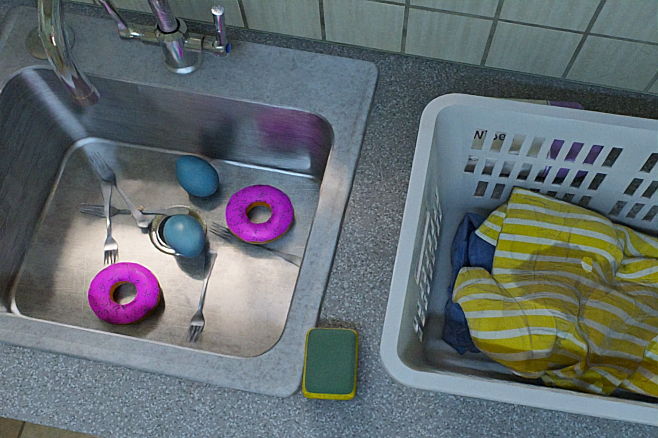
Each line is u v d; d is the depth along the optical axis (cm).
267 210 114.3
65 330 87.6
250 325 108.2
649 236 90.8
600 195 84.9
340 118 96.8
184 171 110.3
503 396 64.3
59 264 111.6
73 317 108.8
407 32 95.0
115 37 101.3
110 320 105.6
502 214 82.9
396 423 84.0
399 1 89.1
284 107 97.7
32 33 100.8
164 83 98.8
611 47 89.8
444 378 64.8
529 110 73.7
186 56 96.3
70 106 109.5
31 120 106.9
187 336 106.3
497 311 77.8
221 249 112.2
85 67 99.7
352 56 100.2
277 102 97.7
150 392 85.4
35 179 110.8
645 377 80.4
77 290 110.2
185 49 94.6
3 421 172.2
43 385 85.7
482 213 92.0
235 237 112.6
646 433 83.4
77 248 112.4
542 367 77.4
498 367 85.6
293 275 110.7
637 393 84.5
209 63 99.8
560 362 81.3
